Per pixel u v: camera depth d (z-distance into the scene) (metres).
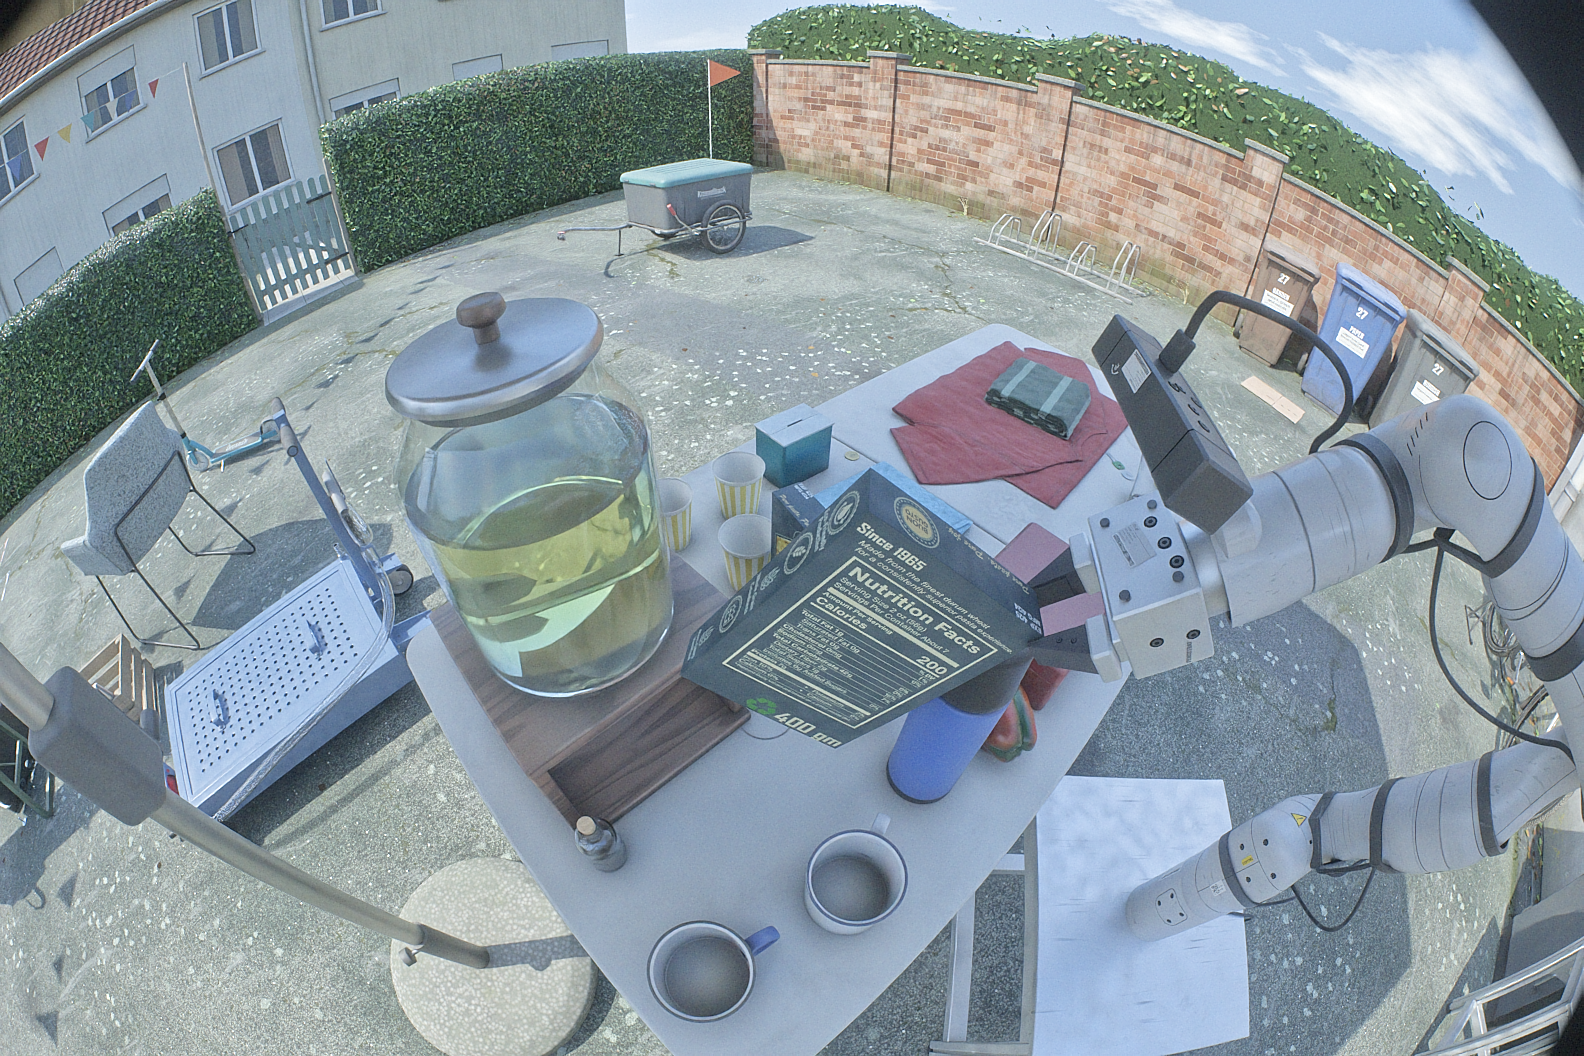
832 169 5.801
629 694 0.470
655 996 0.399
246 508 2.110
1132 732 1.399
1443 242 1.783
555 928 1.053
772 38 5.516
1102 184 3.799
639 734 0.632
